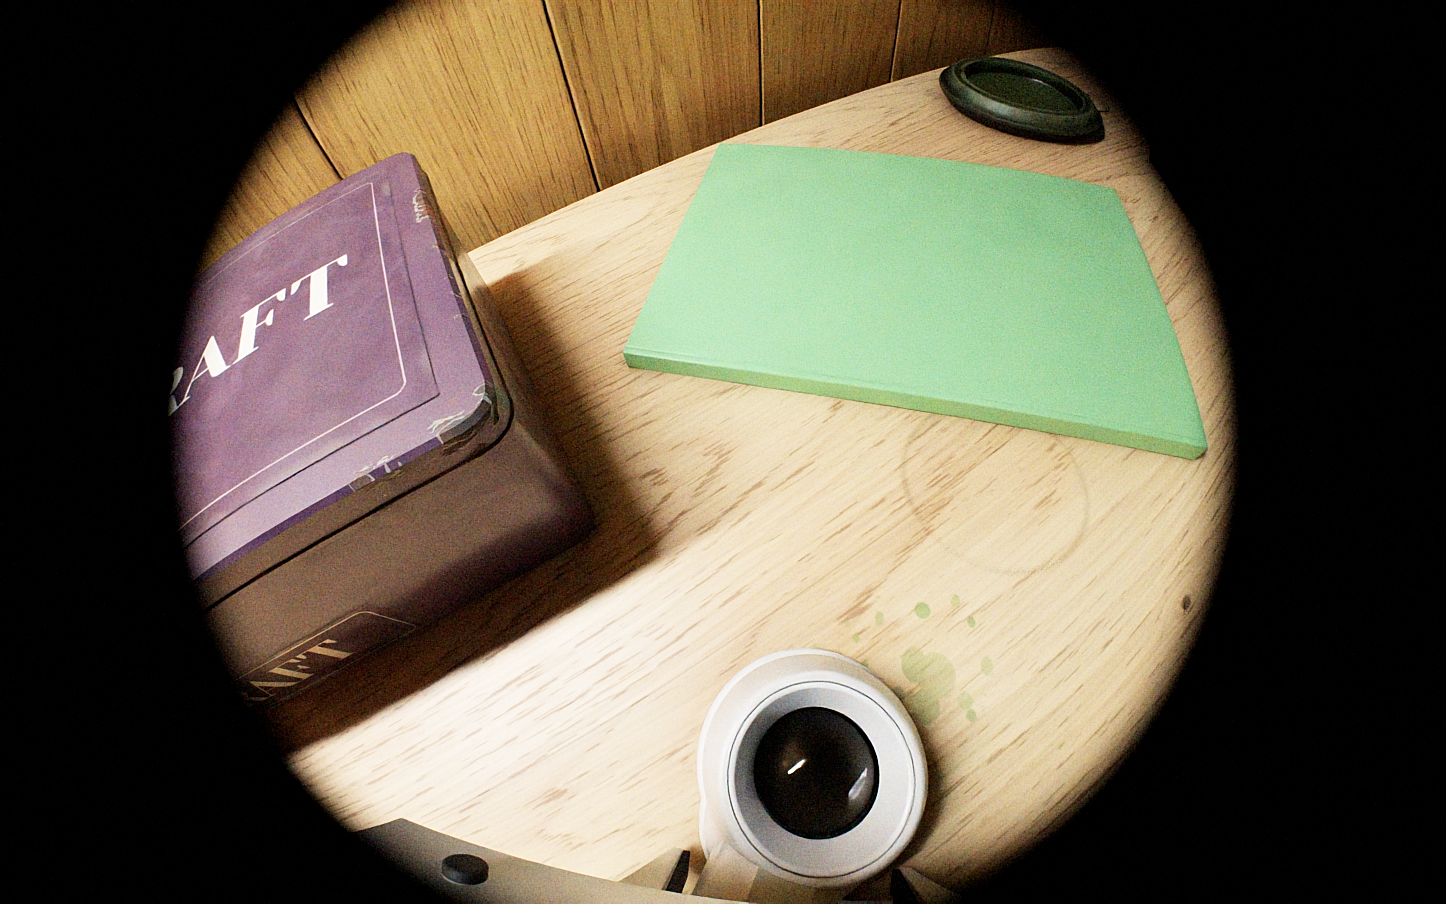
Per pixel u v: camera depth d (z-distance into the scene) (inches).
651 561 6.05
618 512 6.45
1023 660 4.95
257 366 4.25
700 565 5.96
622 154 11.58
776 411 7.04
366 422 3.67
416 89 8.12
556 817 4.62
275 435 3.72
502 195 10.72
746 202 9.21
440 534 4.46
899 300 7.43
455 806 4.72
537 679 5.42
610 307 8.59
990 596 5.37
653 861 3.82
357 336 4.25
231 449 3.71
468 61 8.26
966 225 8.27
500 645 5.67
